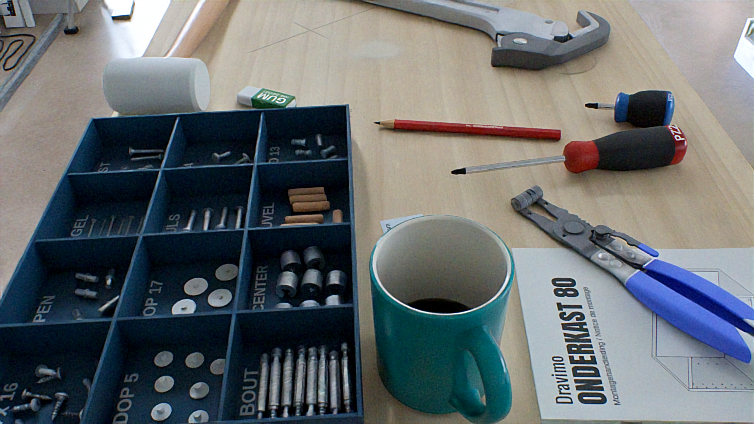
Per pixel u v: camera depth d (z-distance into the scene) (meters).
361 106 0.661
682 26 2.462
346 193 0.552
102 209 0.545
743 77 2.174
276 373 0.410
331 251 0.495
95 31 2.578
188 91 0.623
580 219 0.514
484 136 0.615
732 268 0.477
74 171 0.547
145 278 0.477
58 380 0.419
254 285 0.476
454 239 0.397
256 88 0.672
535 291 0.466
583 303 0.456
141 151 0.599
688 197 0.541
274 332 0.432
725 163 0.574
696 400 0.397
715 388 0.403
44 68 2.363
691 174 0.564
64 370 0.425
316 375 0.410
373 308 0.373
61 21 2.652
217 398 0.406
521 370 0.419
